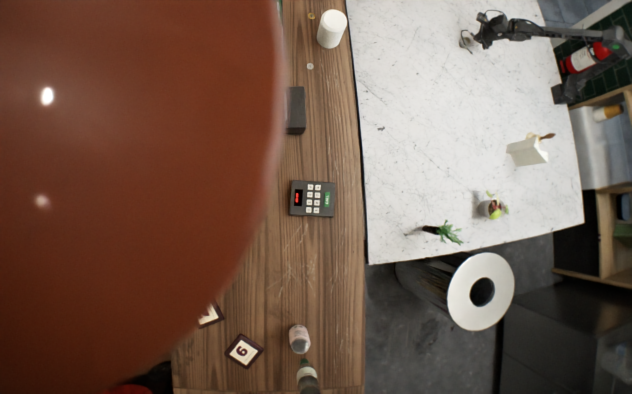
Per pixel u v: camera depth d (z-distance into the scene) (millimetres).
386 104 1341
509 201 1224
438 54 1405
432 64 1392
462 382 1618
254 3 112
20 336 58
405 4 1474
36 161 56
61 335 65
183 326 90
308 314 992
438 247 1181
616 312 1054
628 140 2056
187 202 84
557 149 1282
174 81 80
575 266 1608
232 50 98
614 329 925
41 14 56
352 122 1172
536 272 1809
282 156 1140
